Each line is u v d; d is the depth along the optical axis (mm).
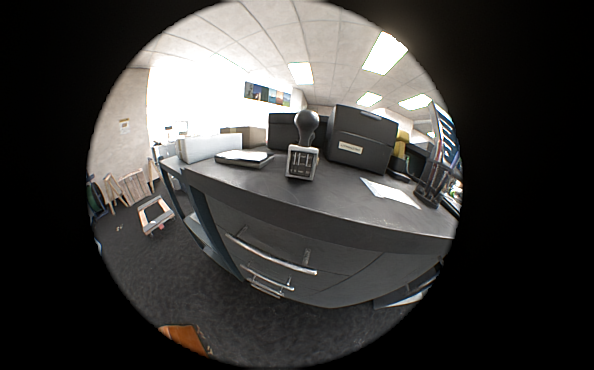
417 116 1221
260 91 2595
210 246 405
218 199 143
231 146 407
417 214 66
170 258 575
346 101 3111
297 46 992
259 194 104
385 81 993
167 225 894
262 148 396
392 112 2031
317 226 91
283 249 183
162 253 576
